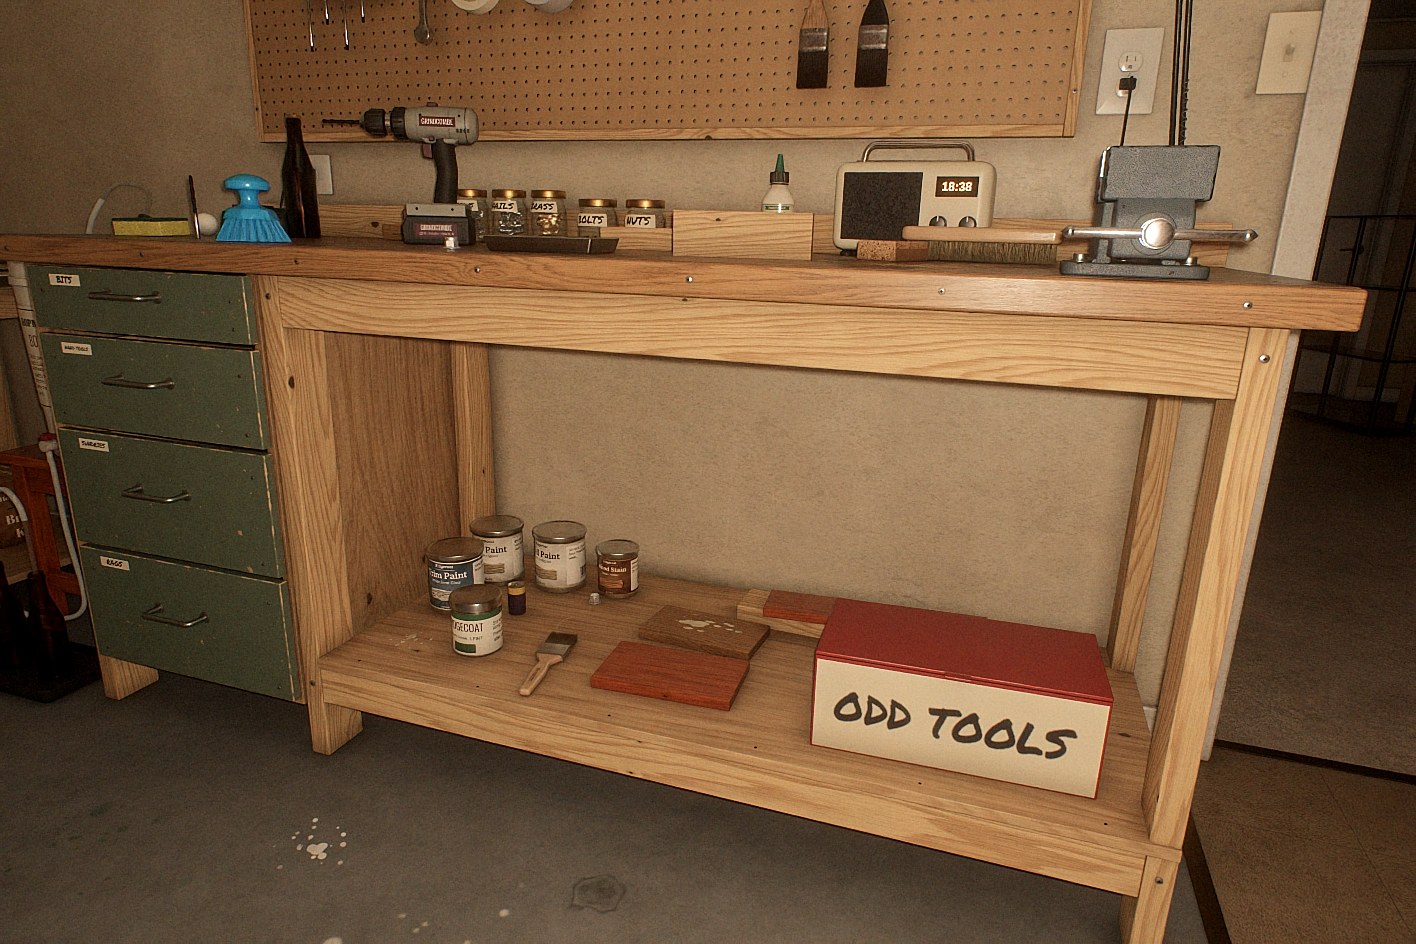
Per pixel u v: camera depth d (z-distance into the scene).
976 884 1.284
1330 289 0.833
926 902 1.247
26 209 2.248
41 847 1.309
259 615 1.482
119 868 1.271
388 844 1.334
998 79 1.419
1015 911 1.235
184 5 1.930
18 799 1.414
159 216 2.108
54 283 1.441
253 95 1.896
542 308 1.182
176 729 1.618
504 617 1.668
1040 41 1.386
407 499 1.737
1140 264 0.933
